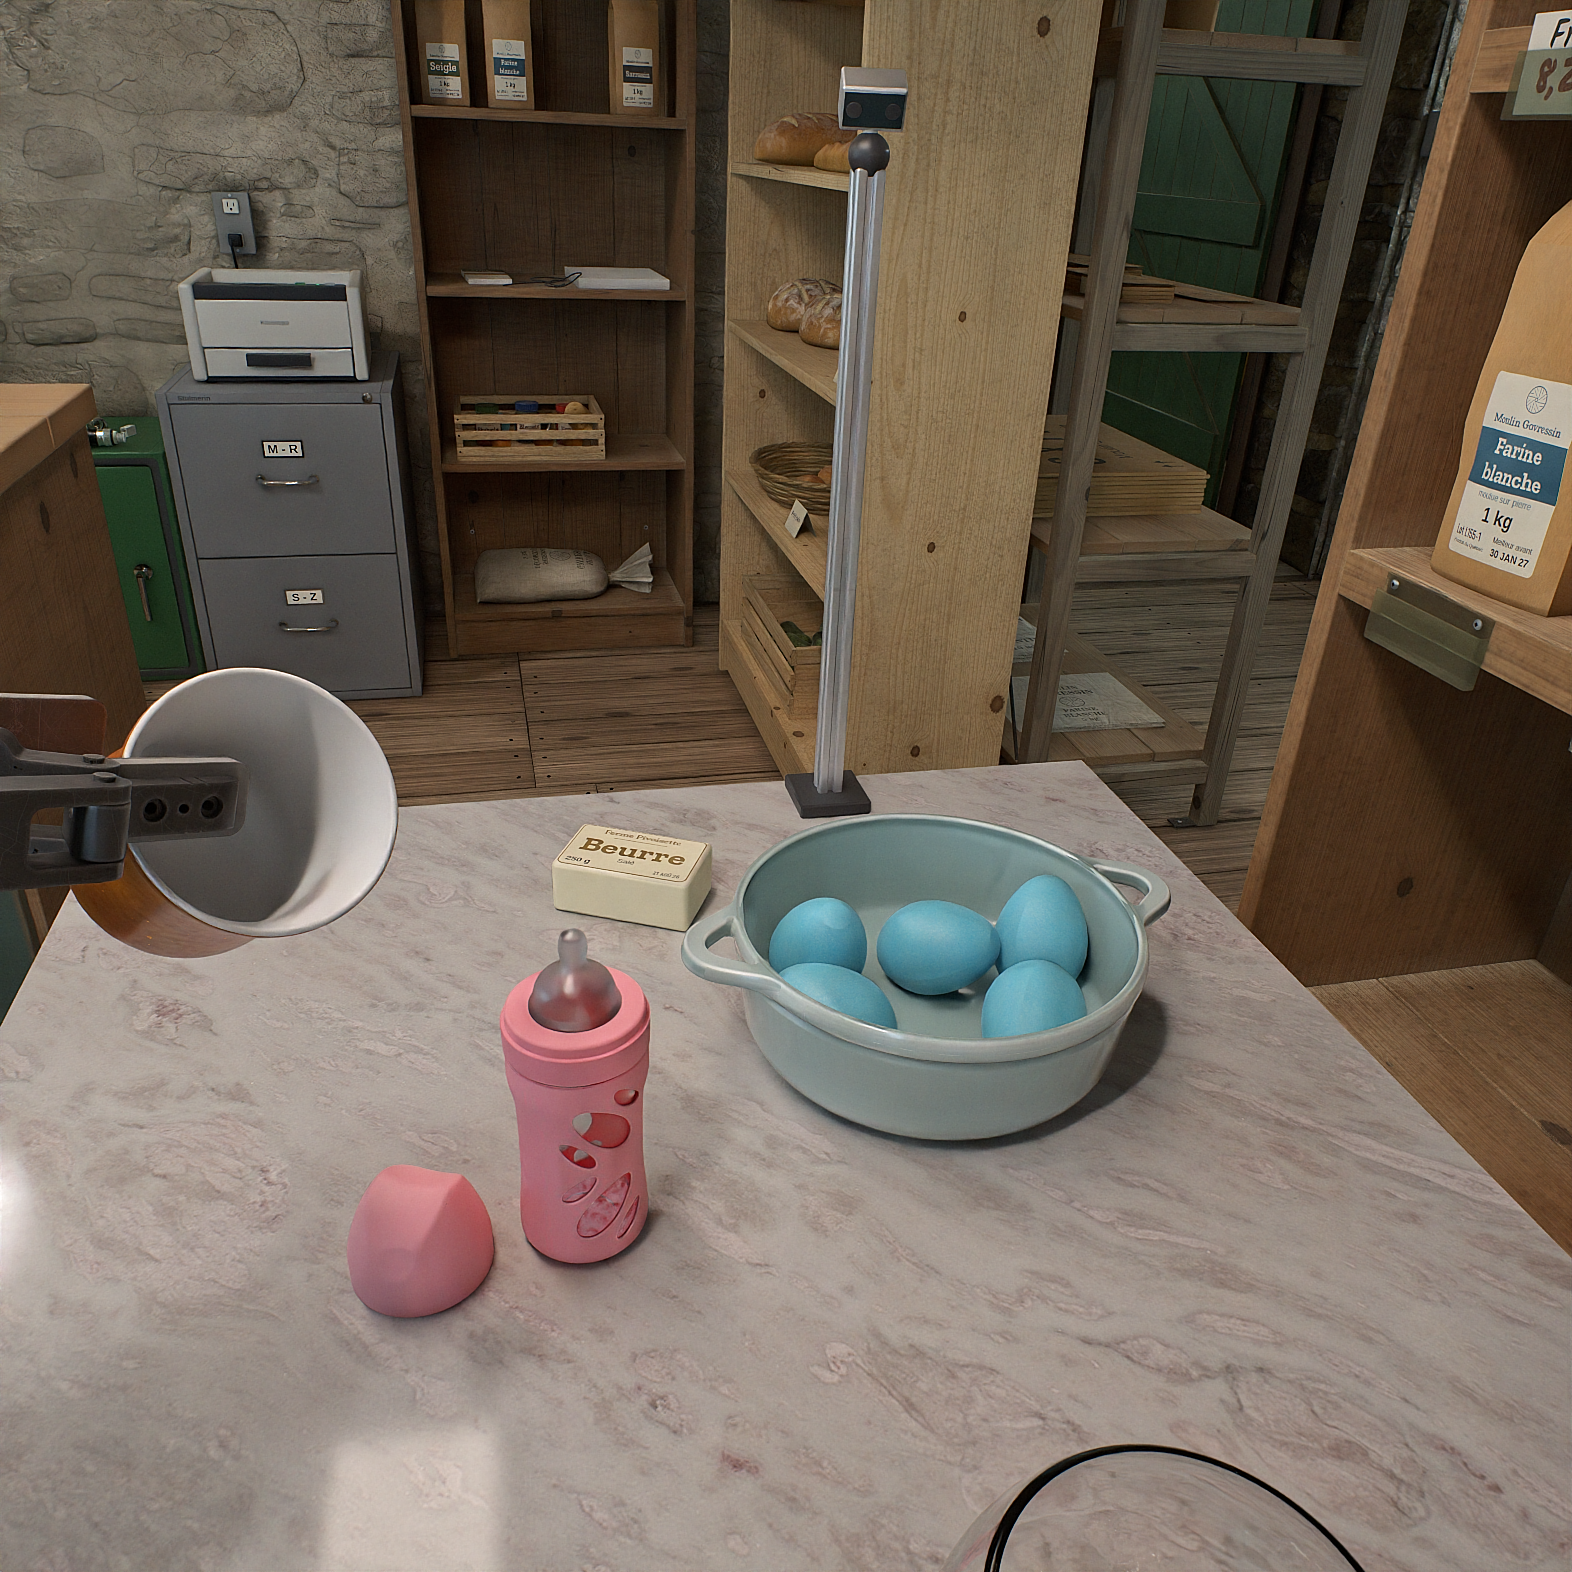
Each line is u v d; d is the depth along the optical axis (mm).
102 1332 559
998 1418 540
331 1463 509
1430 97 3492
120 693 1596
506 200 3047
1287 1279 614
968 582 2181
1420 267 807
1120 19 2694
